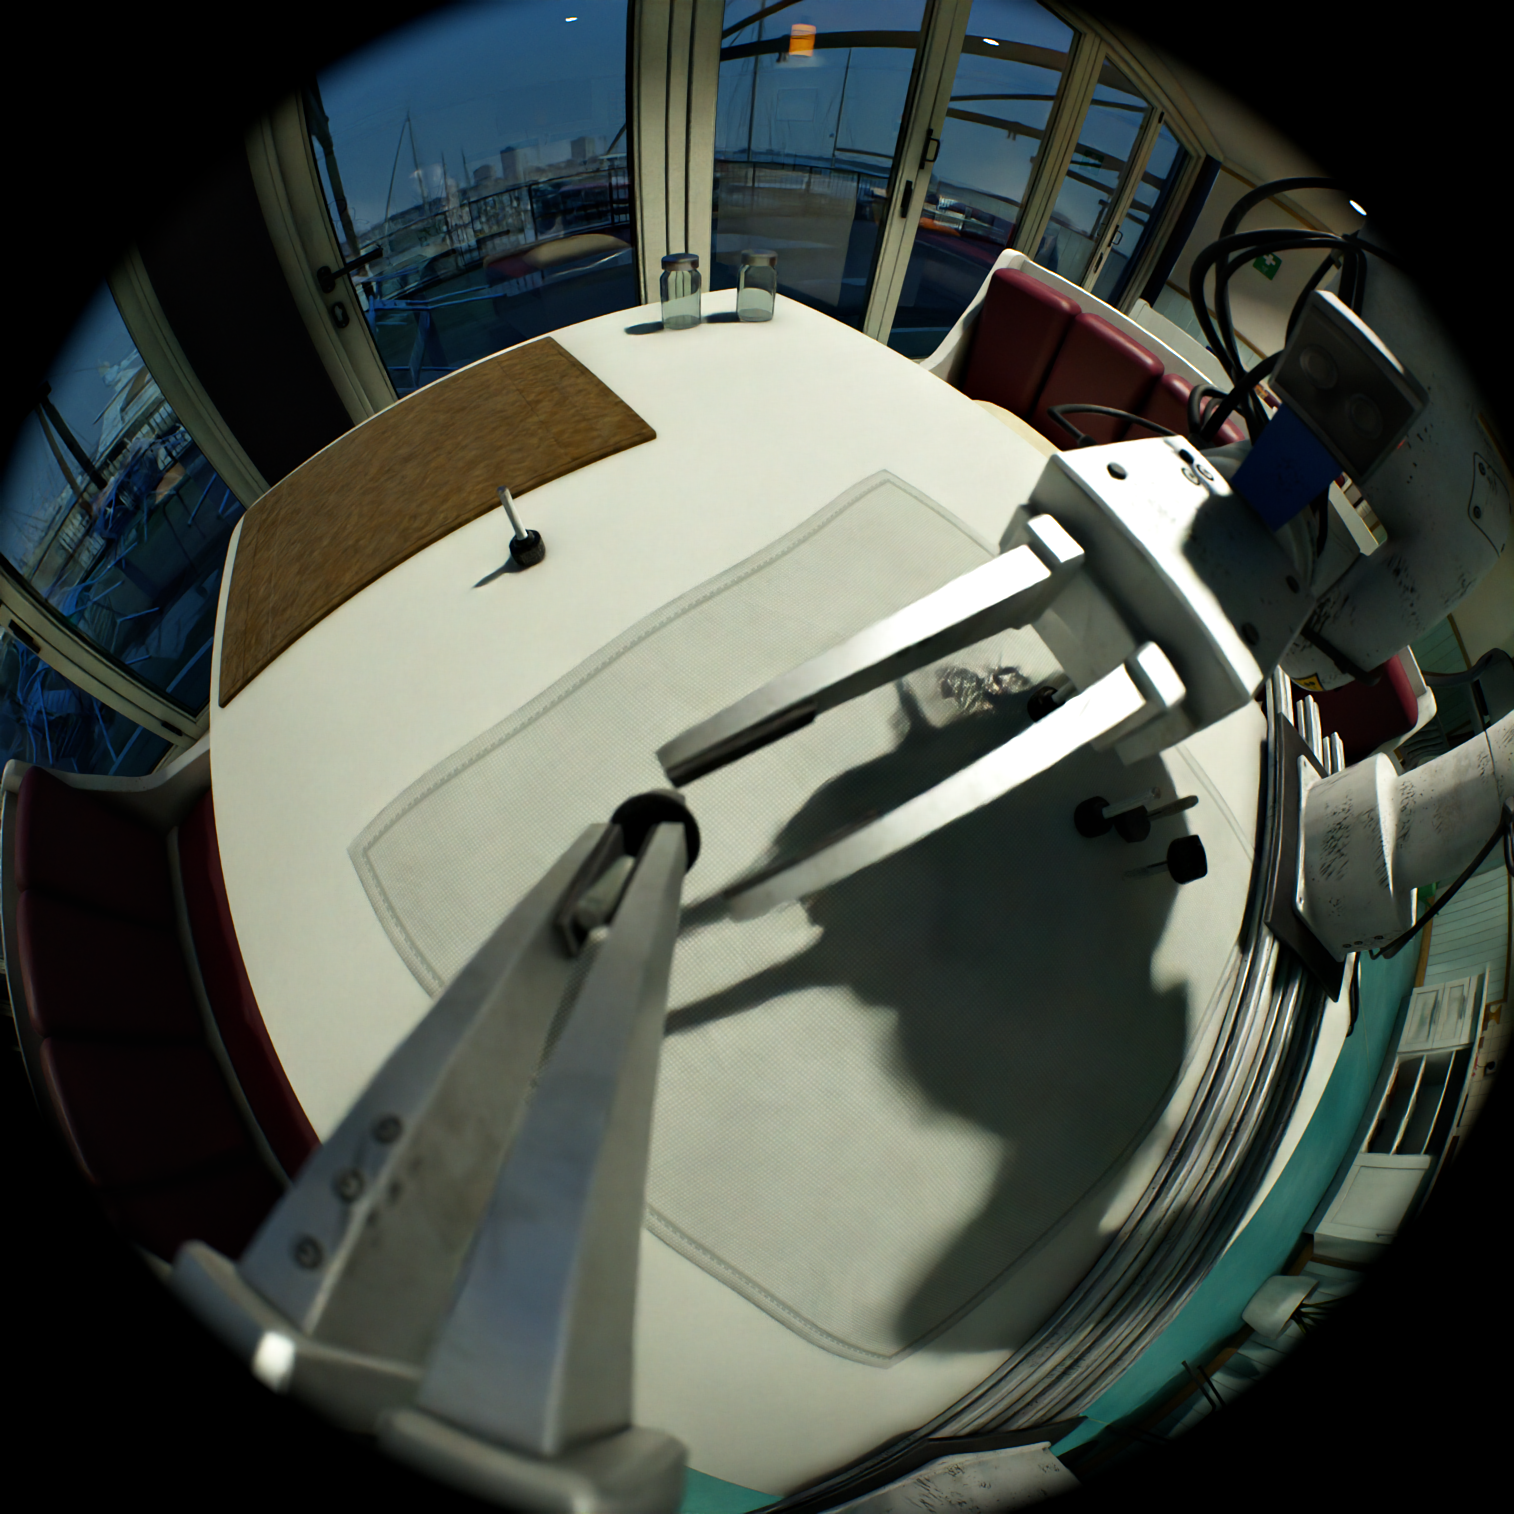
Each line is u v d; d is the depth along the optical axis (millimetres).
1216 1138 139
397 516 250
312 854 174
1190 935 190
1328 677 104
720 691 220
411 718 204
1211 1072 153
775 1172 146
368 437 290
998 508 289
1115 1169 140
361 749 196
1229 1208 105
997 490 297
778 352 352
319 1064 135
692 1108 156
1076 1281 110
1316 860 166
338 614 224
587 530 252
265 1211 162
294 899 164
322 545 240
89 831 181
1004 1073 165
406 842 182
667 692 218
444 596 231
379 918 168
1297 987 156
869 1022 173
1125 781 220
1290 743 215
